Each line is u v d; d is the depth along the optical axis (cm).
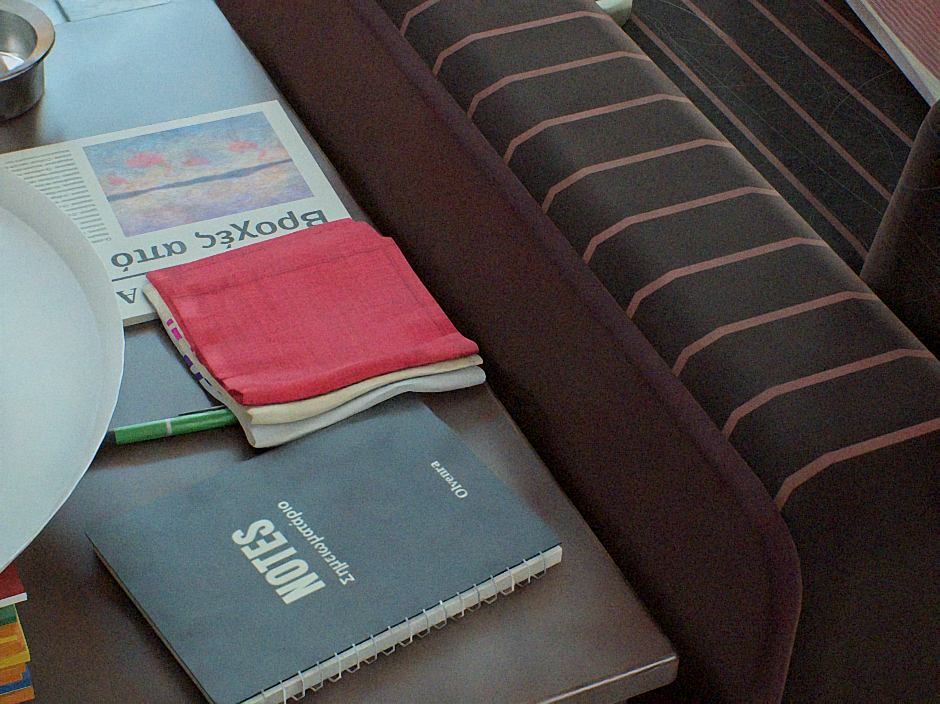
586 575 108.5
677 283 108.8
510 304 121.0
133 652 103.1
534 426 122.5
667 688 113.9
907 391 102.8
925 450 100.4
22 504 99.7
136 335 122.5
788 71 152.6
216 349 119.7
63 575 107.0
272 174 135.0
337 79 140.1
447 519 109.7
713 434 102.6
